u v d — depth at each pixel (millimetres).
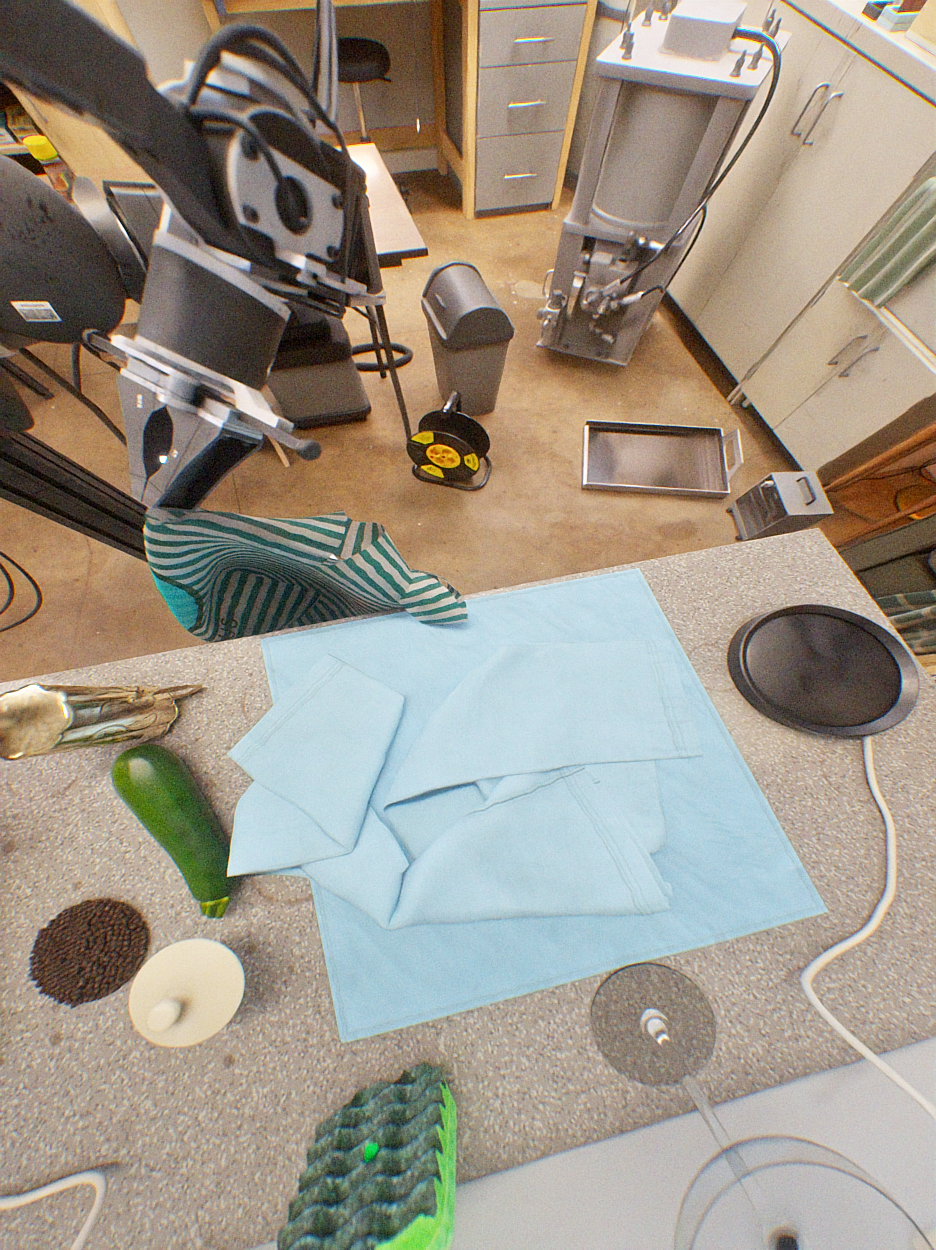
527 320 1898
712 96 1060
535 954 339
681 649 431
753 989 334
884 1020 328
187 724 400
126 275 261
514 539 1497
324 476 1583
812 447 1453
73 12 108
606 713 405
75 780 382
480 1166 296
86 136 1644
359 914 348
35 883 353
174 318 178
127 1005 326
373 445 1638
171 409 210
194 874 326
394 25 1814
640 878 340
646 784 383
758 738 402
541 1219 266
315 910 349
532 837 344
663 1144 293
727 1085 313
